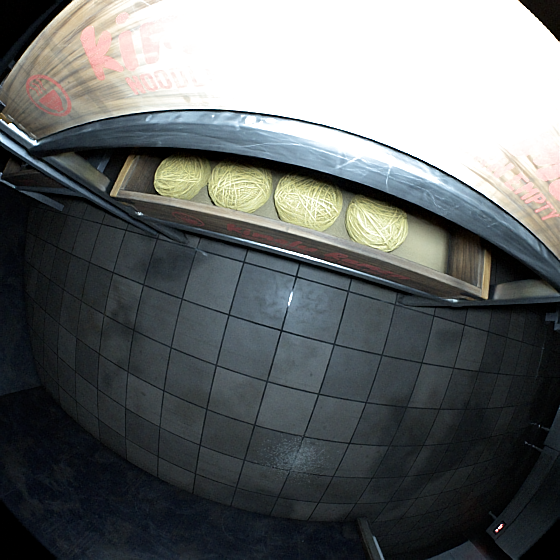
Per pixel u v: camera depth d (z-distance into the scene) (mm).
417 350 597
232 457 561
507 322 601
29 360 541
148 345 597
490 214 91
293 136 95
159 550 211
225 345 600
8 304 475
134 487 428
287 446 567
